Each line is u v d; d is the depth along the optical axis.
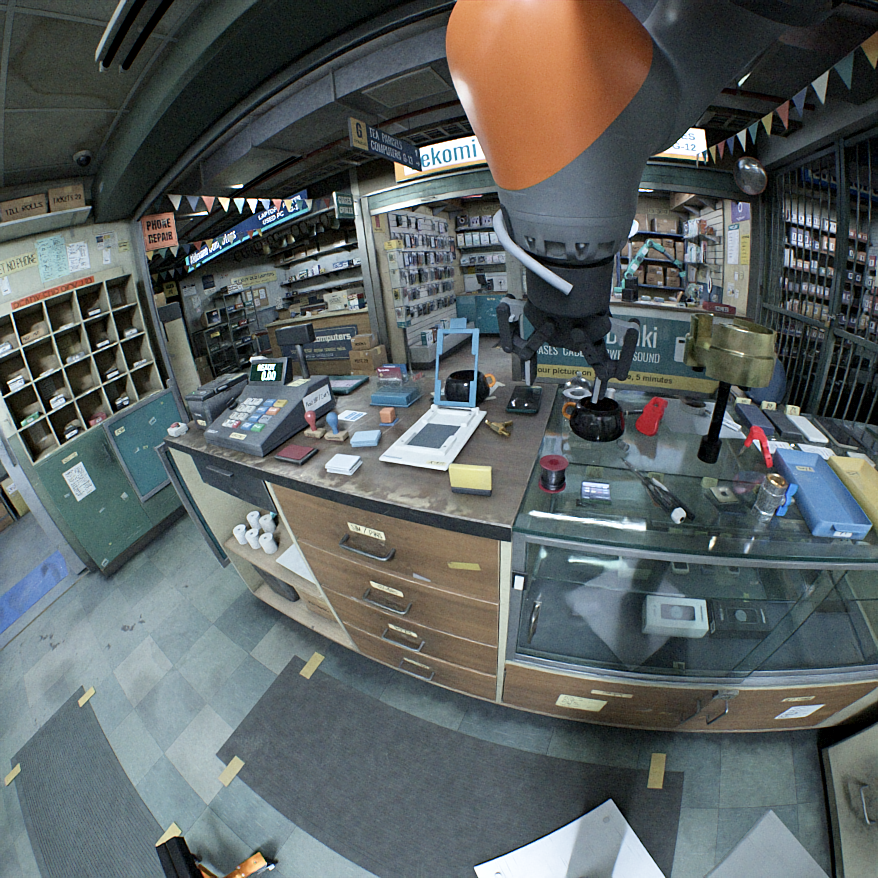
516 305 0.304
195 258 4.304
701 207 2.857
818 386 1.247
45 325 1.055
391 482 0.581
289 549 1.104
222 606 1.324
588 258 0.199
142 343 1.674
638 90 0.095
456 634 0.696
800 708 0.384
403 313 3.699
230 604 1.340
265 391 0.874
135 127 0.701
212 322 5.435
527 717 0.849
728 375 0.378
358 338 3.563
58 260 1.025
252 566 1.304
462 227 5.161
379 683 1.018
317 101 1.173
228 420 0.803
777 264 1.578
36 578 1.251
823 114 0.545
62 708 0.593
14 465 0.975
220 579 1.484
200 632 1.170
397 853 0.463
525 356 0.341
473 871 0.407
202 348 5.496
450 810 0.587
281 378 0.855
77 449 1.240
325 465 0.625
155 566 1.536
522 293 2.959
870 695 0.259
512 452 0.624
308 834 0.493
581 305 0.238
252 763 0.681
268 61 0.603
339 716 0.889
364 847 0.475
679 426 0.628
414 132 1.864
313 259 6.718
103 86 0.473
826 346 1.136
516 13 0.073
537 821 0.522
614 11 0.064
